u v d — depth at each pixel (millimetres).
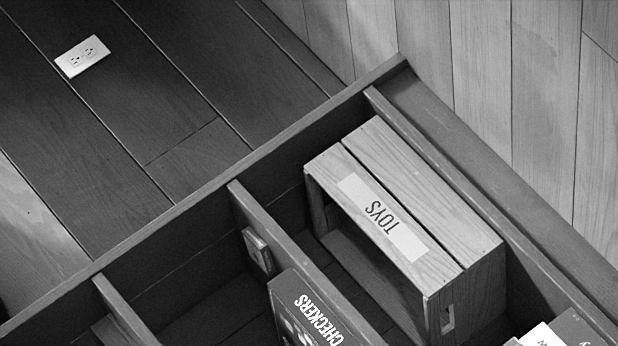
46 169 4178
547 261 3541
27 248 4066
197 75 4291
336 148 3751
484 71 3531
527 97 3433
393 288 3870
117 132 4220
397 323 3824
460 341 3783
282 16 4337
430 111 3787
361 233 3950
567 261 3567
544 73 3311
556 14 3134
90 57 4337
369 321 3882
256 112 4220
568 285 3508
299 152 3801
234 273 3955
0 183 4168
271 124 4198
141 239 3637
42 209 4120
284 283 3599
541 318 3688
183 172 4143
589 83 3181
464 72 3616
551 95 3340
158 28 4377
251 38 4339
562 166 3482
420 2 3597
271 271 3749
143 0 4428
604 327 3453
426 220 3639
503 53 3409
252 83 4266
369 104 3807
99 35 4380
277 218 3919
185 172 4143
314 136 3797
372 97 3787
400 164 3717
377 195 3680
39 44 4380
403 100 3808
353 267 3906
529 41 3286
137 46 4353
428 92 3814
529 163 3607
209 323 3910
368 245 3933
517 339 3484
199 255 3812
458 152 3726
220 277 3927
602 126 3237
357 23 3951
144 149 4188
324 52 4236
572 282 3541
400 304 3847
